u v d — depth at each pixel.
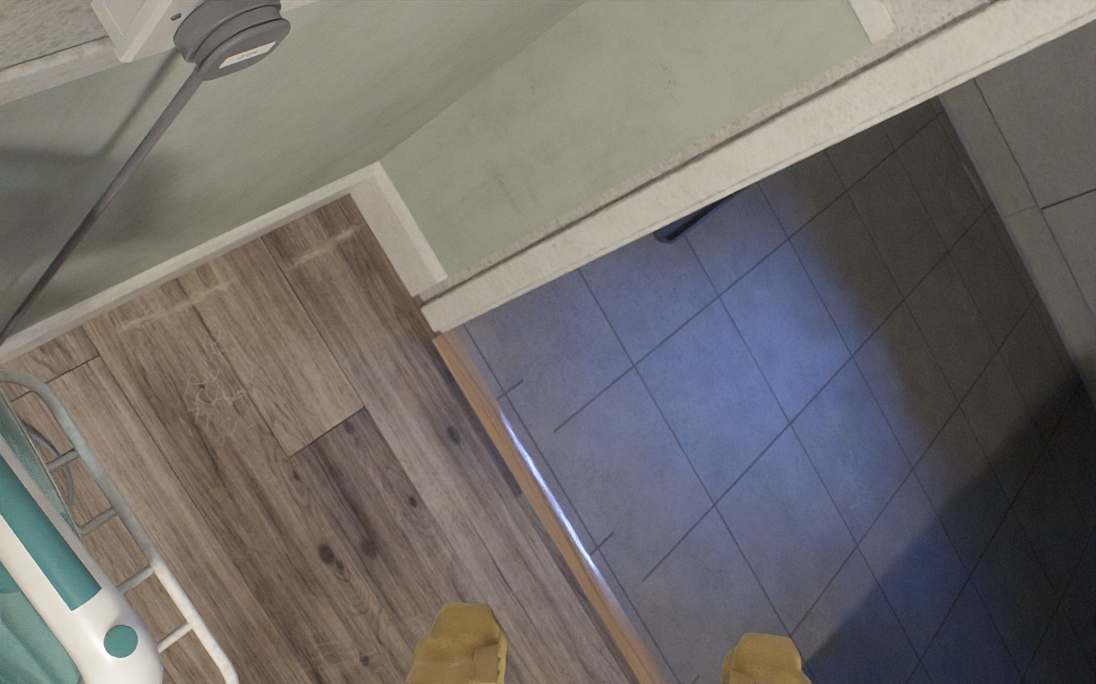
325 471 1.614
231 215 1.381
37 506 0.428
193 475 1.484
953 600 2.565
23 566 0.425
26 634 0.537
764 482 2.237
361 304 1.732
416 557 1.674
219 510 1.495
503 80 1.463
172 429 1.483
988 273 3.109
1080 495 3.127
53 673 0.540
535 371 1.925
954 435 2.758
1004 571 2.747
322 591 1.560
